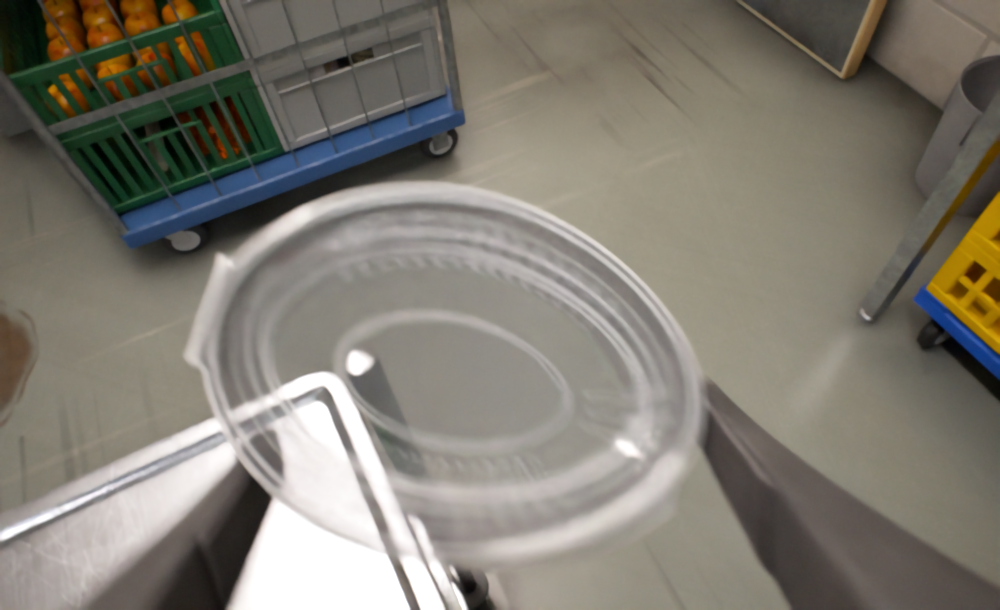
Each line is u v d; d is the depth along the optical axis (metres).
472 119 1.862
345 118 1.588
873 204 1.592
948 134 1.464
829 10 1.773
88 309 1.588
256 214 1.720
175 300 1.583
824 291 1.467
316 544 0.399
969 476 1.224
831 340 1.399
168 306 1.575
